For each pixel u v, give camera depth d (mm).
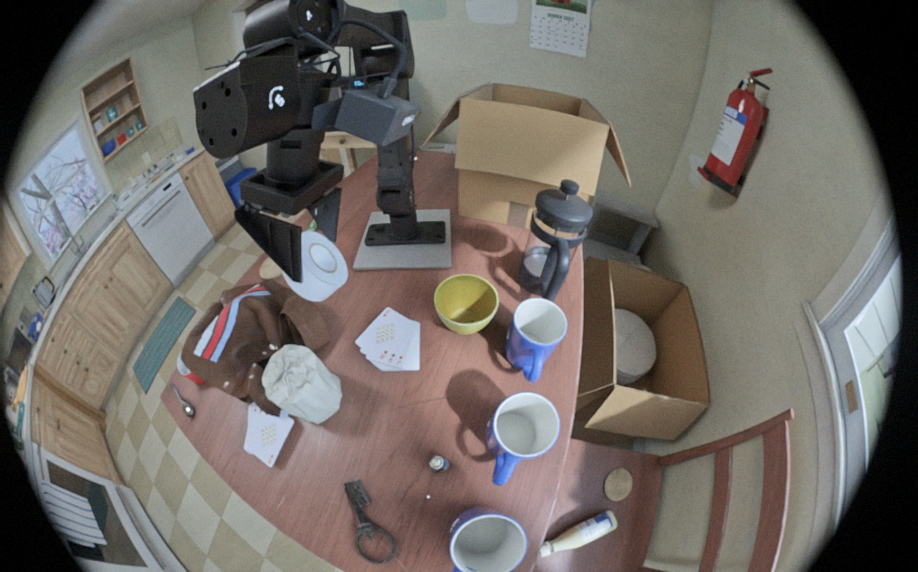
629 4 474
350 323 468
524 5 696
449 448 333
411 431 349
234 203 2006
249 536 606
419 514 271
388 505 278
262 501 255
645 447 796
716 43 332
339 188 275
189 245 1562
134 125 810
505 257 571
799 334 215
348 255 585
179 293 1521
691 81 606
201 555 431
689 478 462
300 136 180
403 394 385
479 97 567
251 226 216
